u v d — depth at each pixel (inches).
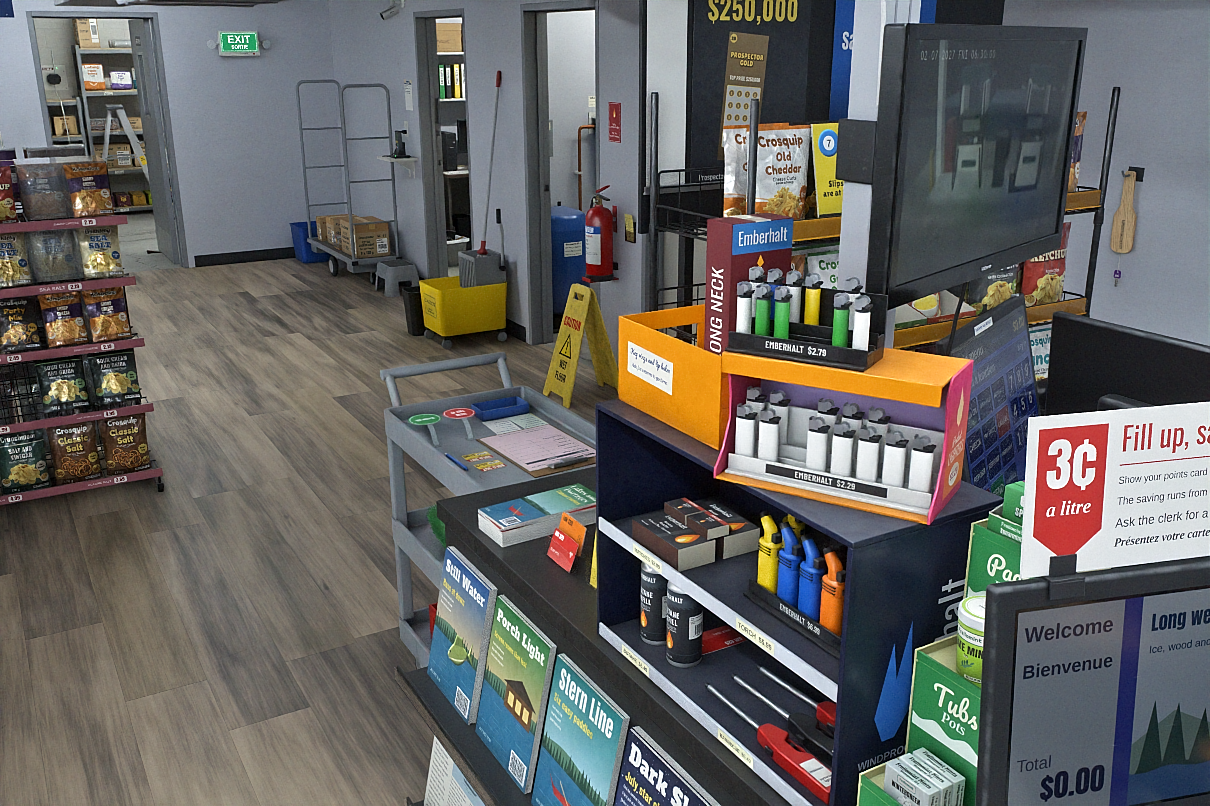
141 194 485.91
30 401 187.17
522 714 74.42
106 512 176.72
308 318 301.81
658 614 64.09
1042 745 36.22
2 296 163.45
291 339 280.31
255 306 315.85
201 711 123.84
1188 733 37.56
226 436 210.91
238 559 160.43
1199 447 35.56
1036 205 59.86
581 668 68.95
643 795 61.58
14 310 168.55
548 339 276.02
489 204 282.86
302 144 363.39
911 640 48.42
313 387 240.95
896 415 50.94
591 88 288.06
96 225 167.34
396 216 337.08
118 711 123.88
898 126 46.49
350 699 126.03
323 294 330.81
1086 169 131.14
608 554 65.44
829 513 47.58
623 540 62.07
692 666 62.57
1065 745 36.44
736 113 90.52
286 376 249.01
